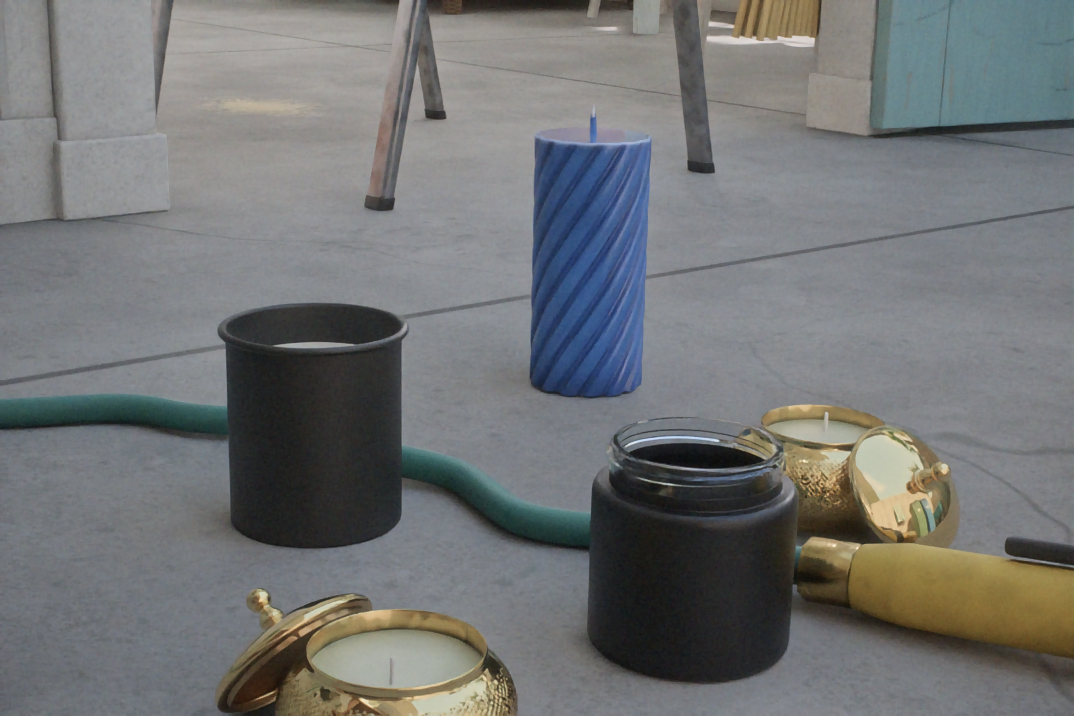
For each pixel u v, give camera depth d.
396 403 0.749
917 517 0.734
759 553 0.609
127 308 1.154
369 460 0.738
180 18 3.740
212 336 1.086
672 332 1.121
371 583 0.703
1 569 0.709
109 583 0.698
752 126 2.153
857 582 0.665
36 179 1.436
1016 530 0.778
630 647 0.622
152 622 0.661
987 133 2.133
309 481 0.729
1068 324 1.165
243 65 2.768
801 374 1.028
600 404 0.958
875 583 0.659
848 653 0.647
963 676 0.630
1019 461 0.875
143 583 0.698
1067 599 0.622
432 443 0.884
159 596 0.686
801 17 2.116
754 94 2.510
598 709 0.598
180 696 0.601
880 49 2.043
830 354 1.075
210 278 1.248
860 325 1.150
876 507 0.730
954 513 0.752
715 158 1.880
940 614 0.646
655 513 0.605
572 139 0.941
